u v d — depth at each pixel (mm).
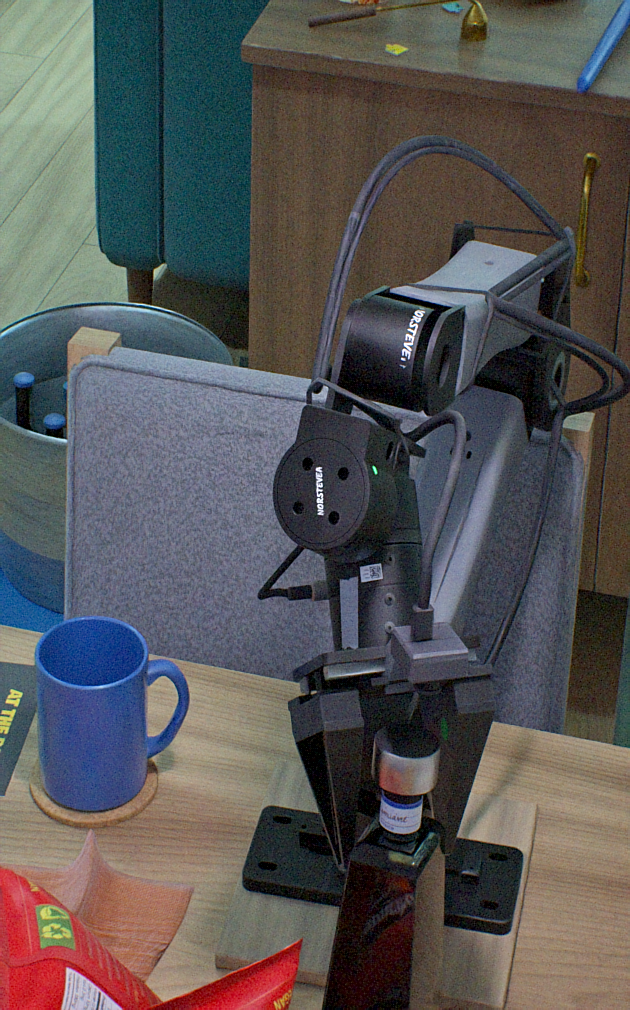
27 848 1700
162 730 1751
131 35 3611
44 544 3242
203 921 1645
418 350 1456
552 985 1607
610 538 2975
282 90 2829
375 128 2820
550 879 1692
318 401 1873
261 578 1925
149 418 1906
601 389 1631
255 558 1920
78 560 1971
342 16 2835
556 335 1546
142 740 1724
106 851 1700
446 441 1666
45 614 3294
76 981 1422
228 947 1608
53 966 1420
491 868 1665
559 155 2777
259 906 1641
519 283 1608
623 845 1724
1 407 3397
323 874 1654
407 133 2813
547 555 1862
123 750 1708
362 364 1464
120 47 3624
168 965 1610
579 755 1806
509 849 1681
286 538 1910
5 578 3360
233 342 3935
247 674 1873
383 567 1444
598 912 1666
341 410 1486
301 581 1919
